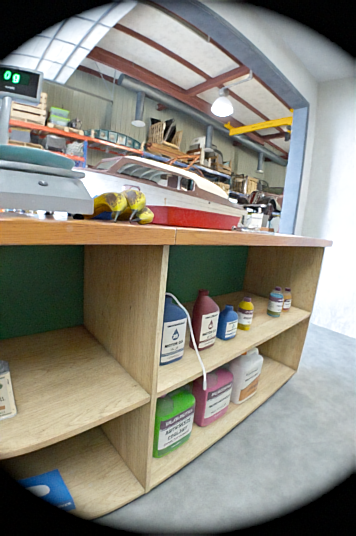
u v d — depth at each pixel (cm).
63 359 71.6
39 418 48.1
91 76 812.8
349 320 226.7
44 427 46.0
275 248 153.3
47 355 72.4
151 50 669.9
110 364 72.3
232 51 155.3
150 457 65.6
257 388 126.4
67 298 90.3
